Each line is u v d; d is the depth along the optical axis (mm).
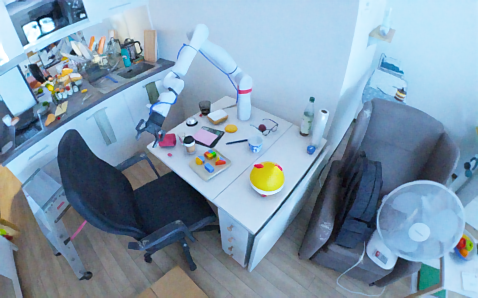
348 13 726
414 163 940
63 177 697
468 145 1266
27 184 1233
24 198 2149
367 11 820
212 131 1380
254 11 1089
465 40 884
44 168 1552
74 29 1423
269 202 975
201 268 1474
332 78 999
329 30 851
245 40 1277
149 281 1432
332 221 1027
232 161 1187
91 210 725
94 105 1635
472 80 992
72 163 793
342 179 1217
